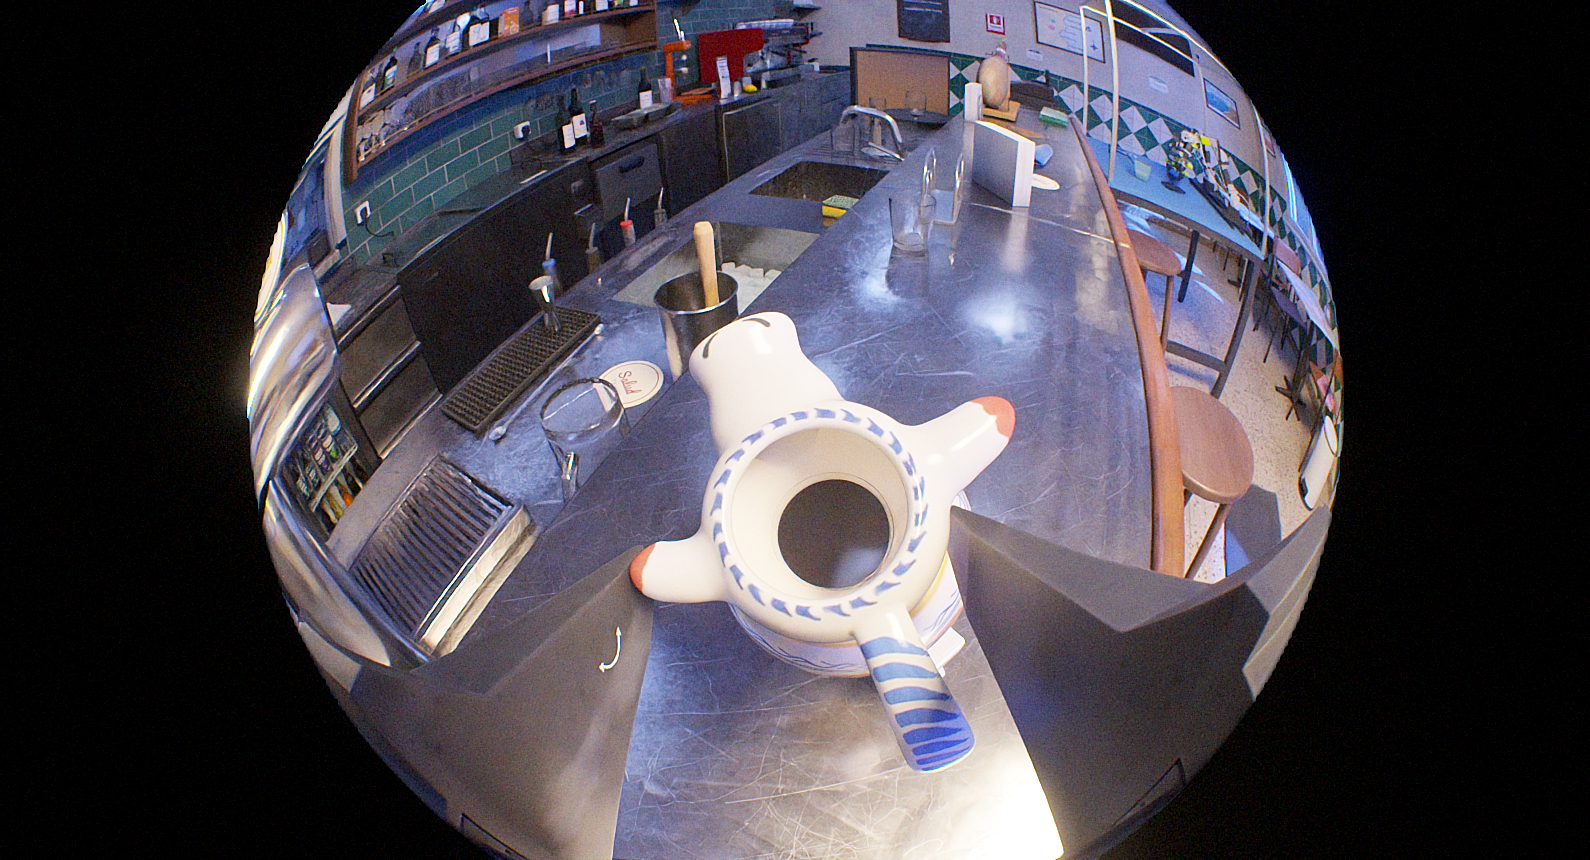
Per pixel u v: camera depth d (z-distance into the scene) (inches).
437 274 55.03
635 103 105.60
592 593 3.04
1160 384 17.79
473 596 18.34
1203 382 81.00
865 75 107.44
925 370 19.05
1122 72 116.20
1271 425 69.78
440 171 65.82
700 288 27.70
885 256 25.90
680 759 9.32
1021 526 13.78
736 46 110.53
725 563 3.22
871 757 9.32
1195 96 101.05
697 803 8.43
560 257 76.51
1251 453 29.59
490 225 61.18
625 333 32.45
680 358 26.15
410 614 15.93
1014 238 27.96
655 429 17.29
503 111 73.10
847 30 153.74
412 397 55.36
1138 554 12.45
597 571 3.43
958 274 24.46
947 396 17.96
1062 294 23.20
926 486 3.23
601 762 2.49
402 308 50.41
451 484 21.73
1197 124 109.59
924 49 148.14
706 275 25.53
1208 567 51.39
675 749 9.52
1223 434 31.79
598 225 78.91
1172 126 118.21
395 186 57.30
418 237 59.76
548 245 35.73
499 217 62.22
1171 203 61.40
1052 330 20.87
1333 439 40.77
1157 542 12.61
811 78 133.28
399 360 51.26
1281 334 96.93
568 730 2.30
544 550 13.66
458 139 66.40
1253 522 54.18
